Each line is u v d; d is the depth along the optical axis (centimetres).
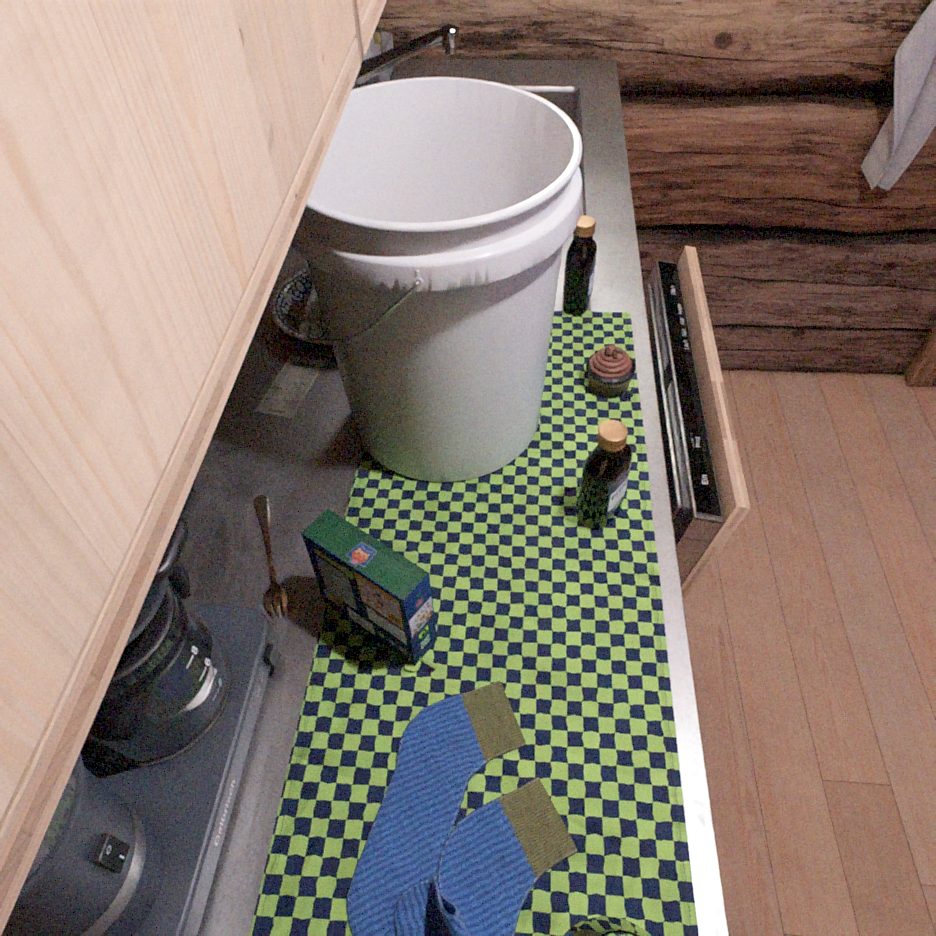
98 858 50.7
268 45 37.1
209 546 87.2
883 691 169.6
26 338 20.0
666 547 85.8
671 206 199.9
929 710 166.7
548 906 62.7
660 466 93.8
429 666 76.1
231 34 32.6
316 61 45.1
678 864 64.6
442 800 67.9
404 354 75.7
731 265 210.5
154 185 26.4
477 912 62.2
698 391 114.9
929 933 140.0
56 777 22.1
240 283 34.3
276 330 112.8
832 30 168.0
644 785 68.8
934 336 220.2
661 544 86.1
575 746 71.2
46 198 20.6
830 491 206.9
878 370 235.8
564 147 76.3
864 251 205.0
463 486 92.2
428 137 86.3
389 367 77.9
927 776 157.7
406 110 83.9
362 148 84.5
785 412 227.0
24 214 19.8
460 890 63.2
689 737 71.6
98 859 50.7
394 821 66.8
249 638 74.2
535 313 77.6
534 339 80.7
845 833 150.8
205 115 30.2
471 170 88.5
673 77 178.1
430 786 68.7
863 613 182.4
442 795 68.1
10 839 20.3
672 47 171.6
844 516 201.3
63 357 21.6
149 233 26.1
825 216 198.7
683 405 112.3
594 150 147.0
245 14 34.1
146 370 26.2
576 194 72.4
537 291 75.4
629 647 77.7
